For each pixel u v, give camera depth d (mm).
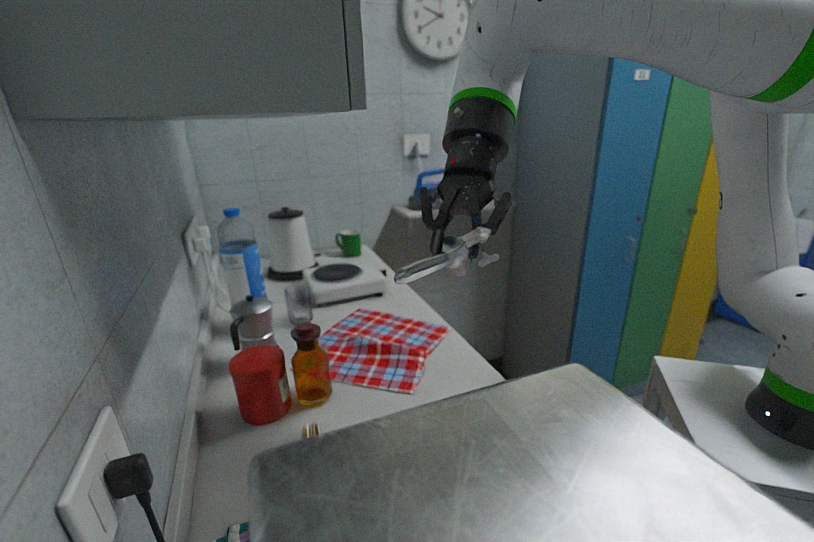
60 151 402
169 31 345
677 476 253
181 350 757
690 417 738
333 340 1001
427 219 579
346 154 1627
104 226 483
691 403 773
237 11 357
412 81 1625
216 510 576
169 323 705
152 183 764
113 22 330
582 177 1570
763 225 724
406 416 310
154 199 757
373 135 1641
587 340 1815
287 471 265
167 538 486
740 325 2811
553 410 312
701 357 2464
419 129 1704
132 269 558
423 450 277
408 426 299
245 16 361
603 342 1863
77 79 334
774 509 231
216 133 1435
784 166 696
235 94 378
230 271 976
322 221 1685
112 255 492
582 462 265
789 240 727
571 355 1810
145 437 494
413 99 1651
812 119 2590
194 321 932
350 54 405
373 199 1734
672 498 239
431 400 785
